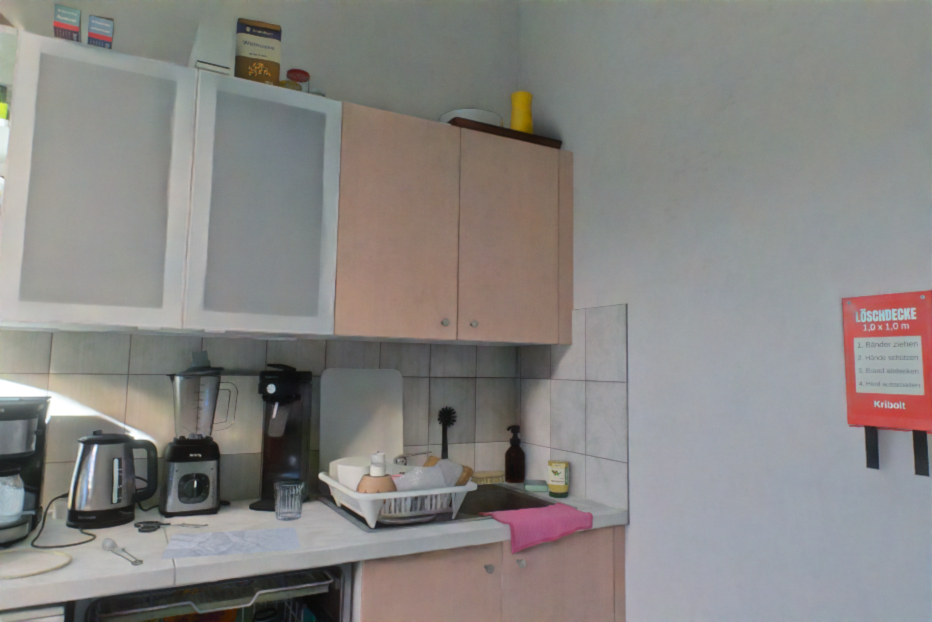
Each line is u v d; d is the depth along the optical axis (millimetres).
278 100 1788
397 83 2380
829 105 1455
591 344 2126
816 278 1456
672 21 1903
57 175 1516
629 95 2049
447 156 2036
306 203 1802
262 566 1410
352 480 1942
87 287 1527
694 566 1705
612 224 2081
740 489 1596
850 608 1343
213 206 1681
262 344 2060
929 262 1253
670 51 1902
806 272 1478
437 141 2023
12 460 1574
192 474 1771
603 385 2060
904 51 1319
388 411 2235
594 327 2118
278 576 1510
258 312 1714
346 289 1838
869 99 1376
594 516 1865
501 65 2618
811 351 1455
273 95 1782
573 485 2162
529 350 2445
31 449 1504
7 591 1190
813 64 1496
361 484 1777
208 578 1356
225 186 1700
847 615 1348
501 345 2401
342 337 1956
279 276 1749
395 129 1955
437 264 1987
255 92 1759
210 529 1632
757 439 1563
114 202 1569
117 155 1581
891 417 1247
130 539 1527
